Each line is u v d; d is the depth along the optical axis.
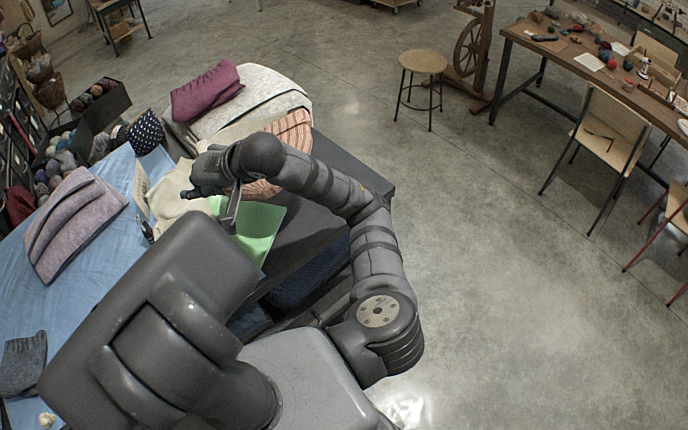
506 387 1.422
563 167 2.182
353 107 2.616
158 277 0.207
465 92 2.691
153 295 0.203
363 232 0.591
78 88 3.377
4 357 0.554
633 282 1.643
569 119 2.280
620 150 1.640
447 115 2.521
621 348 1.435
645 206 1.948
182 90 0.957
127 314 0.193
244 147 0.474
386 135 2.415
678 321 1.446
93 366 0.173
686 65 2.701
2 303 0.665
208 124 0.873
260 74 0.972
